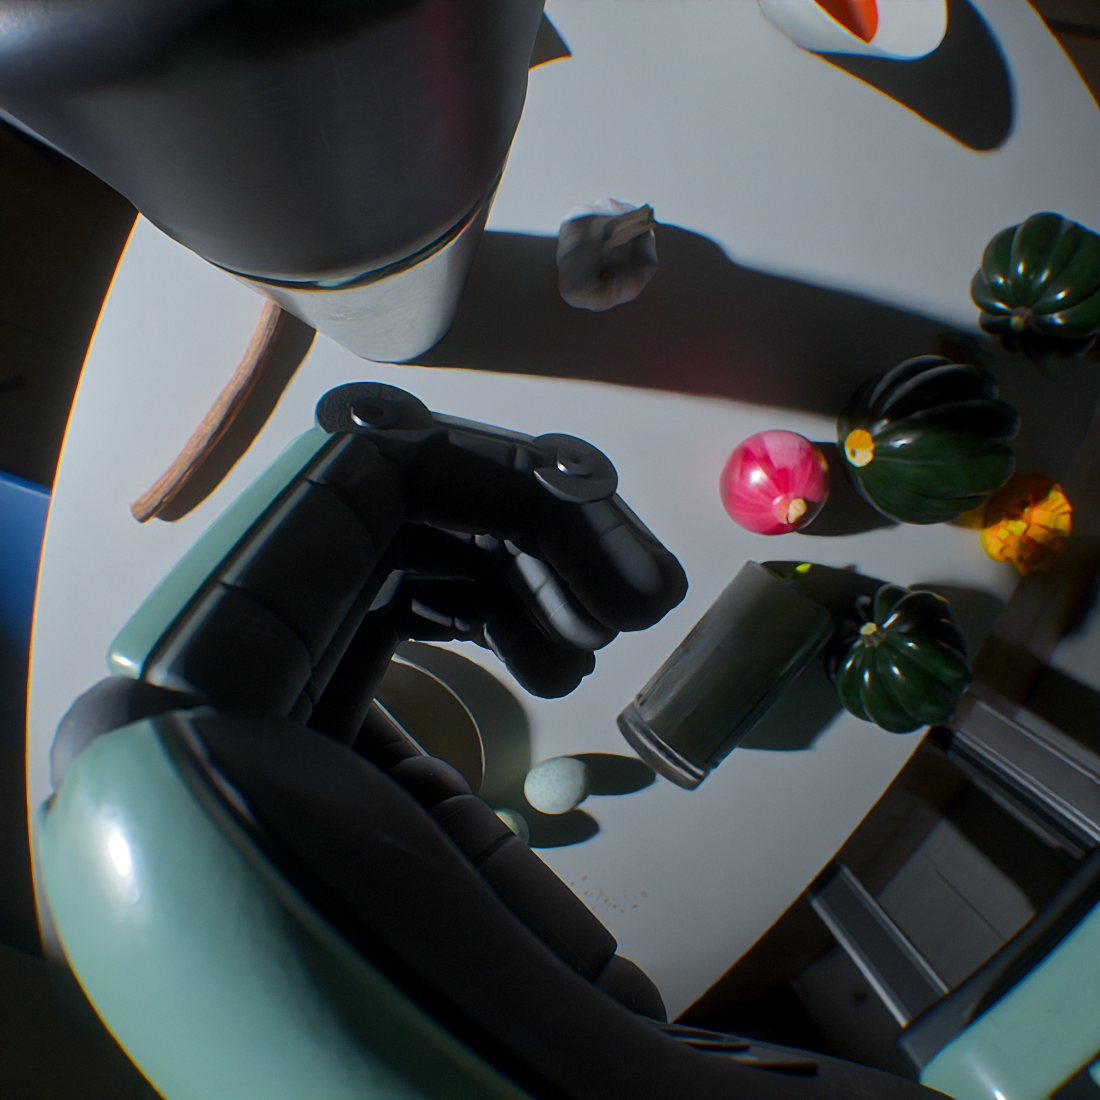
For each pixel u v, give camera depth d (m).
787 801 0.462
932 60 0.250
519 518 0.068
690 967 0.543
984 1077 0.230
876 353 0.322
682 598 0.069
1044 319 0.260
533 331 0.274
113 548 0.260
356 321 0.123
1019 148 0.286
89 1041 0.966
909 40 0.201
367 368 0.262
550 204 0.252
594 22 0.217
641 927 0.484
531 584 0.081
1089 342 0.260
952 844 1.864
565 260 0.238
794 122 0.256
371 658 0.085
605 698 0.368
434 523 0.068
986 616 0.447
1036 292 0.252
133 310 0.222
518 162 0.240
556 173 0.246
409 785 0.081
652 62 0.231
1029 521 0.377
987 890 1.594
